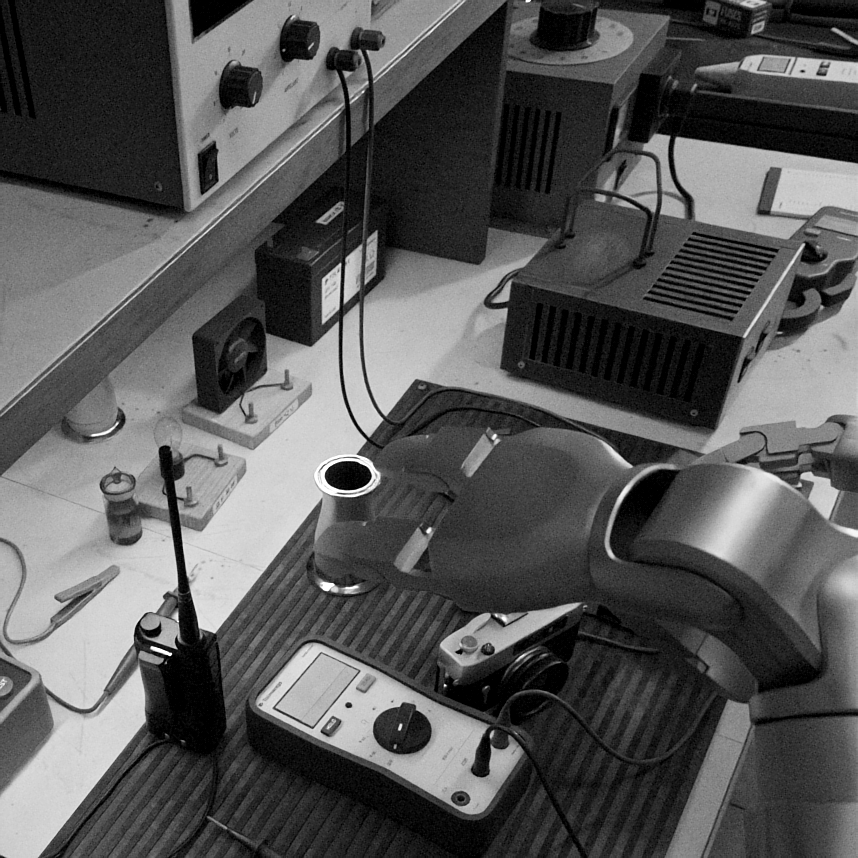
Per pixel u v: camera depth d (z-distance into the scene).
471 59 1.110
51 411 0.642
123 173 0.729
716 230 1.059
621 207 1.104
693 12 1.659
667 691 0.831
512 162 1.270
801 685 0.397
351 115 0.833
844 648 0.389
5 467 0.624
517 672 0.796
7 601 0.966
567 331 1.034
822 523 0.402
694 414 1.012
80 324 0.657
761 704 0.411
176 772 0.824
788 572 0.398
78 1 0.663
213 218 0.728
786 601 0.397
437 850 0.759
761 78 1.423
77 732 0.862
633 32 1.236
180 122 0.677
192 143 0.692
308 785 0.805
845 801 0.378
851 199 1.261
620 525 0.453
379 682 0.811
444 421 1.068
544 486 0.478
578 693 0.837
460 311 1.196
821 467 0.840
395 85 0.880
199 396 1.087
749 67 1.436
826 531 0.403
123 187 0.736
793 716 0.401
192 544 0.992
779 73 1.417
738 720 0.810
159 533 1.006
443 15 0.922
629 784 0.780
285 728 0.787
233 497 1.029
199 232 0.719
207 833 0.787
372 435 1.066
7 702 0.812
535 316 1.051
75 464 1.084
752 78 1.428
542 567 0.462
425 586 0.527
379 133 1.213
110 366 0.677
